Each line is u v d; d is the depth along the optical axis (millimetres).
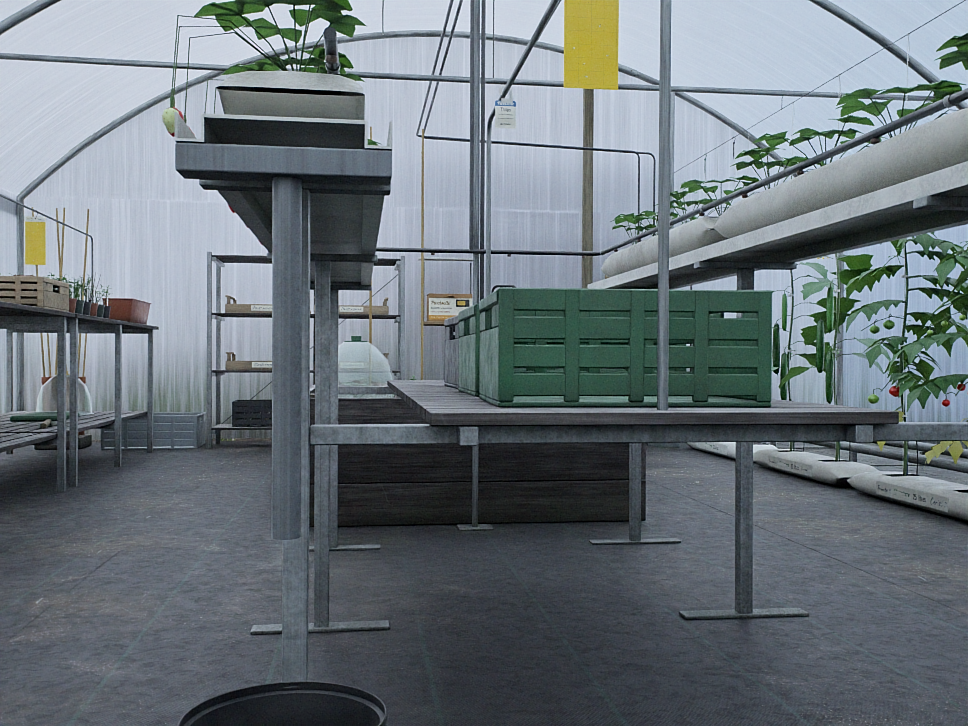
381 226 7043
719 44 6328
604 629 2128
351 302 7017
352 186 1228
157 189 6824
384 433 1240
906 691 1750
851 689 1757
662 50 1294
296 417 1054
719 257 2145
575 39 1710
